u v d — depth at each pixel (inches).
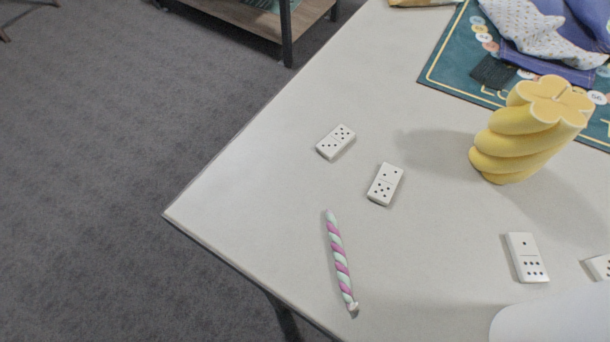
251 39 64.84
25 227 43.19
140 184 46.82
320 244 12.31
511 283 11.57
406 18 20.13
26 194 45.84
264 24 58.48
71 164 48.60
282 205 13.18
